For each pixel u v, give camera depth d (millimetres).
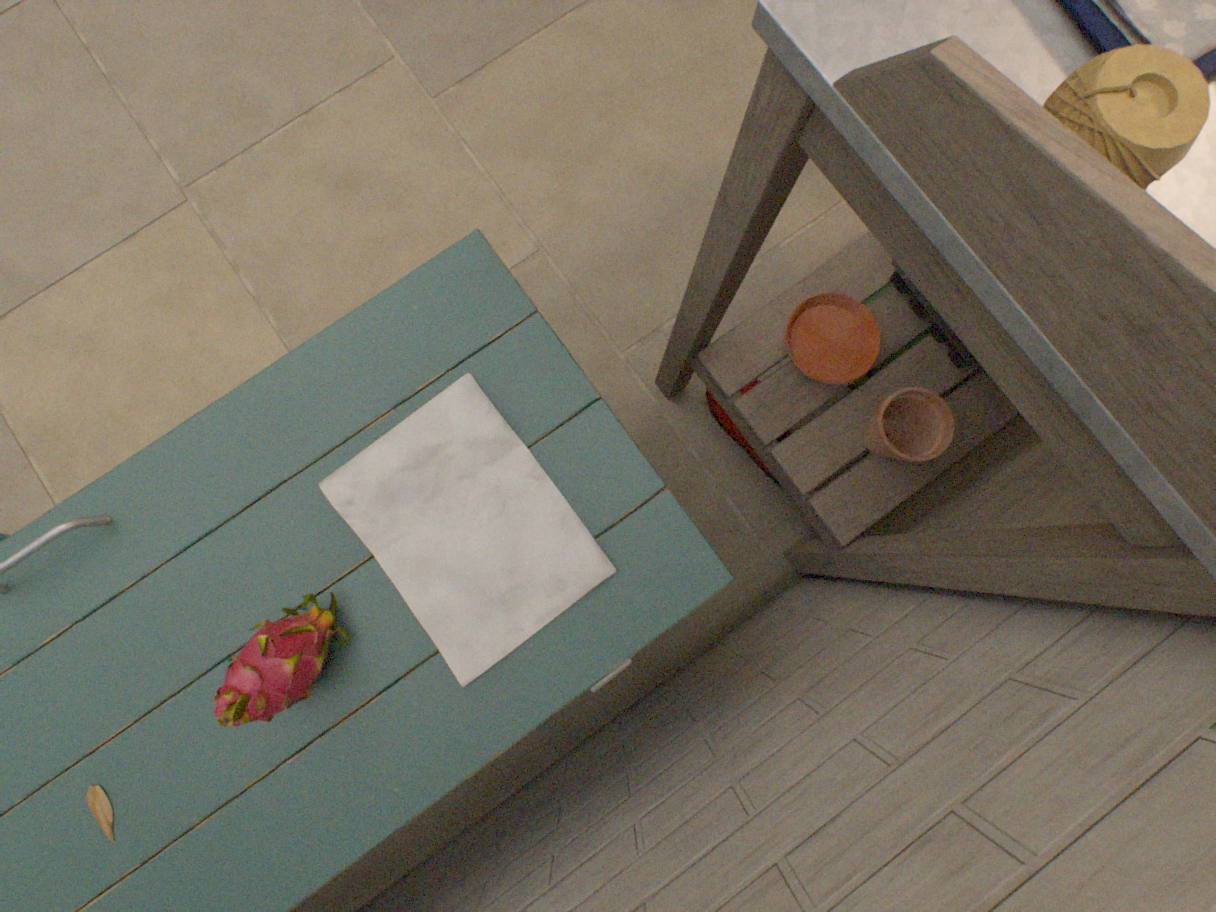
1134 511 387
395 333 661
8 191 1257
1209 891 256
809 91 379
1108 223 274
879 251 943
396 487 628
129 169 1264
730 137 1273
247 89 1289
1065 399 354
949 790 405
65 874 588
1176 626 405
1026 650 489
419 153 1268
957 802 391
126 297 1227
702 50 1300
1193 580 367
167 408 1196
